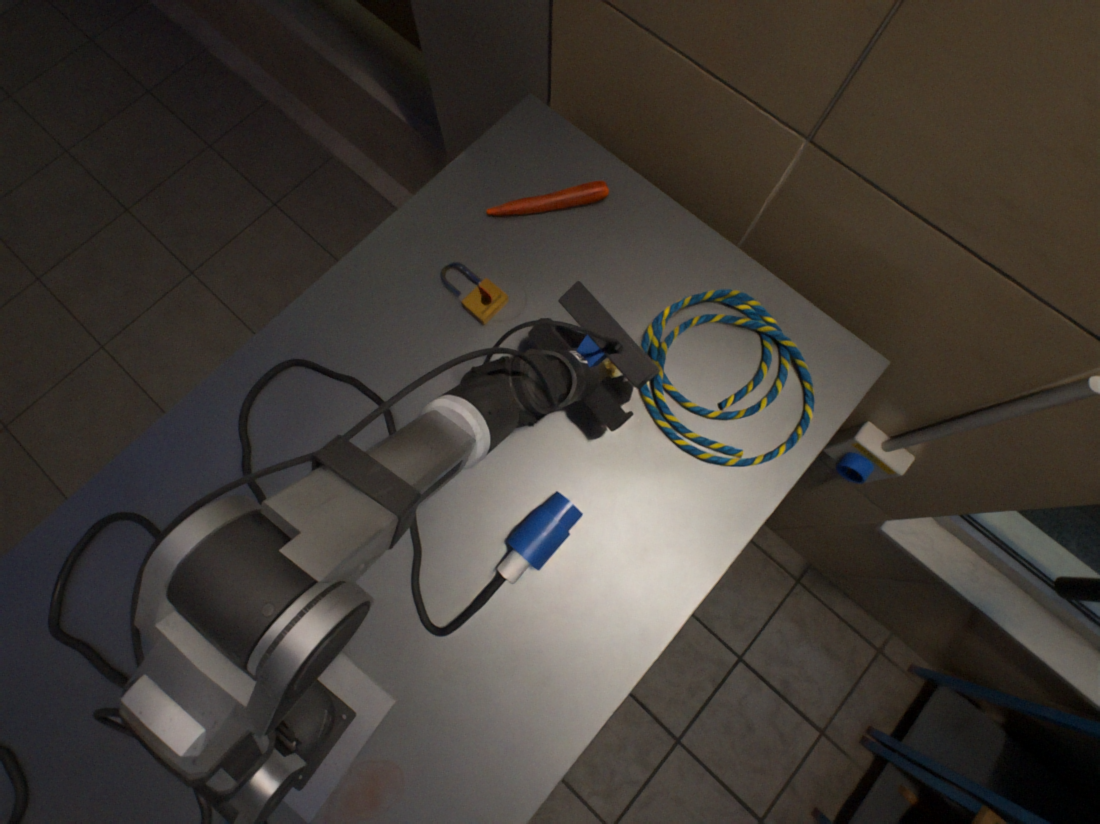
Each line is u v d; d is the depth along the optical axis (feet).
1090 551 5.406
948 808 4.488
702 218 2.646
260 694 0.775
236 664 0.841
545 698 1.849
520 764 1.796
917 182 1.768
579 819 4.786
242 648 0.770
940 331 2.150
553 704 1.844
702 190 2.500
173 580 0.790
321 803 1.737
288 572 0.816
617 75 2.341
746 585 5.309
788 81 1.821
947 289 1.987
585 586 1.945
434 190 2.380
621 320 2.219
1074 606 3.357
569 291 1.711
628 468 2.058
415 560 1.937
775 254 2.478
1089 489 2.216
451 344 2.189
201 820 1.729
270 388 2.137
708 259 2.295
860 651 5.156
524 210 2.301
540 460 2.065
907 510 3.330
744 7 1.739
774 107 1.929
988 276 1.839
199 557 0.792
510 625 1.910
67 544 1.977
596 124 2.680
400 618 1.914
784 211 2.252
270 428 2.094
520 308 2.232
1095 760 4.117
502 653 1.885
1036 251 1.668
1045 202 1.551
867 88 1.659
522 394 1.363
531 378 1.393
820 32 1.635
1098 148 1.376
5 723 1.823
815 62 1.712
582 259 2.293
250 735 0.974
